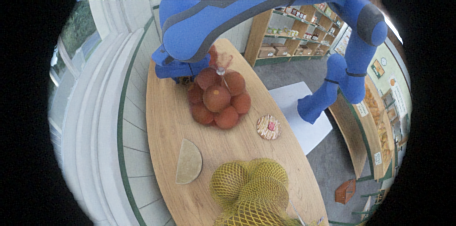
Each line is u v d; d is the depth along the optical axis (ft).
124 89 0.894
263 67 5.770
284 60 6.321
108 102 0.543
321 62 7.984
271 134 1.126
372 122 1.642
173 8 0.518
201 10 0.356
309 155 3.422
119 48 0.890
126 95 0.961
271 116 1.253
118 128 0.652
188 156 0.871
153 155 0.886
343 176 2.701
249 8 0.342
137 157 0.826
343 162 3.140
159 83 1.365
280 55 5.755
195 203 0.709
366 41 0.225
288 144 1.122
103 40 0.617
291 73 5.914
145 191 0.646
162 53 0.777
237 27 4.248
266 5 0.321
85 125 0.297
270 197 0.374
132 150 0.790
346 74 0.828
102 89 0.550
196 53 0.527
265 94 1.467
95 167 0.243
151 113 1.123
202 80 0.962
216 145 1.051
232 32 4.403
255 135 1.150
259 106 1.353
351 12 0.212
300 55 6.498
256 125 1.214
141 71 1.524
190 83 1.419
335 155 3.388
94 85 0.464
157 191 0.841
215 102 0.835
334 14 3.448
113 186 0.263
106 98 0.555
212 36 0.459
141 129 1.151
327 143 3.732
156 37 2.804
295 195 0.790
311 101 1.531
